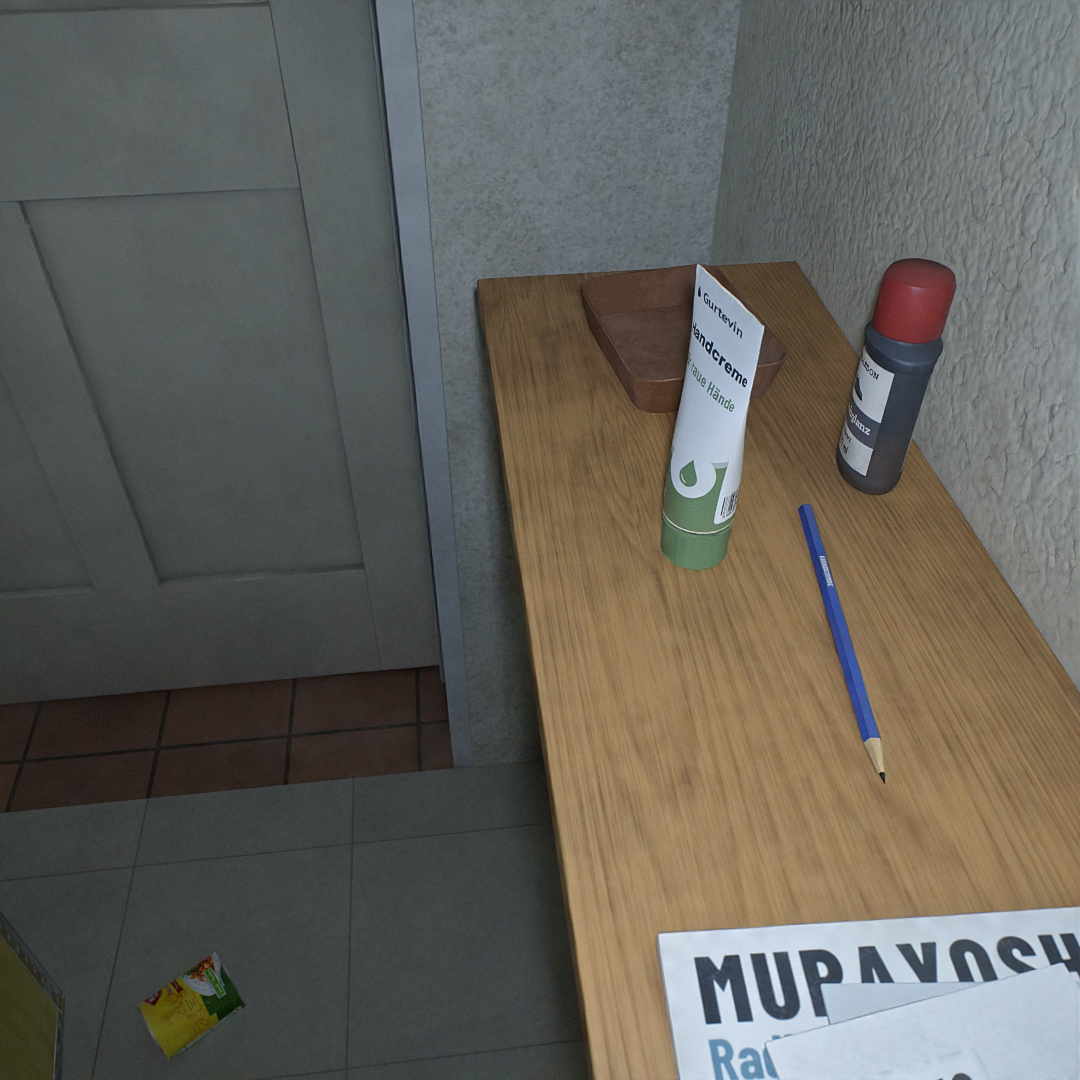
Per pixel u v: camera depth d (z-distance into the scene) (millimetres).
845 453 537
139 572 1423
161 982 1258
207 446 1307
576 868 375
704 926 358
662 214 937
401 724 1556
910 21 543
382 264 1149
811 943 348
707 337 433
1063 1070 314
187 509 1373
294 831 1417
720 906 363
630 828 387
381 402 1276
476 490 1137
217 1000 1179
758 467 555
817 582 487
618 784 402
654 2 812
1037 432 456
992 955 345
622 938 355
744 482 545
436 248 933
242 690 1606
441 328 991
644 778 404
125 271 1133
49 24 946
